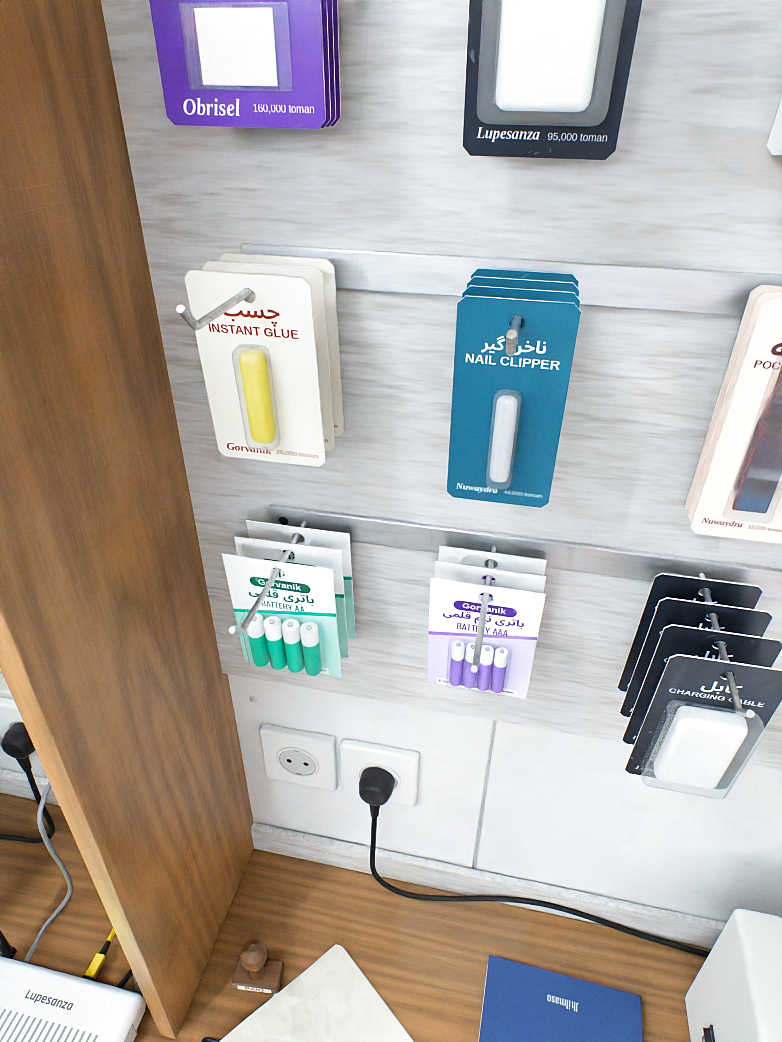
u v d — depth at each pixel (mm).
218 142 407
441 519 520
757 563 483
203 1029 685
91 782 469
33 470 374
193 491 557
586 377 437
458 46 356
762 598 498
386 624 592
